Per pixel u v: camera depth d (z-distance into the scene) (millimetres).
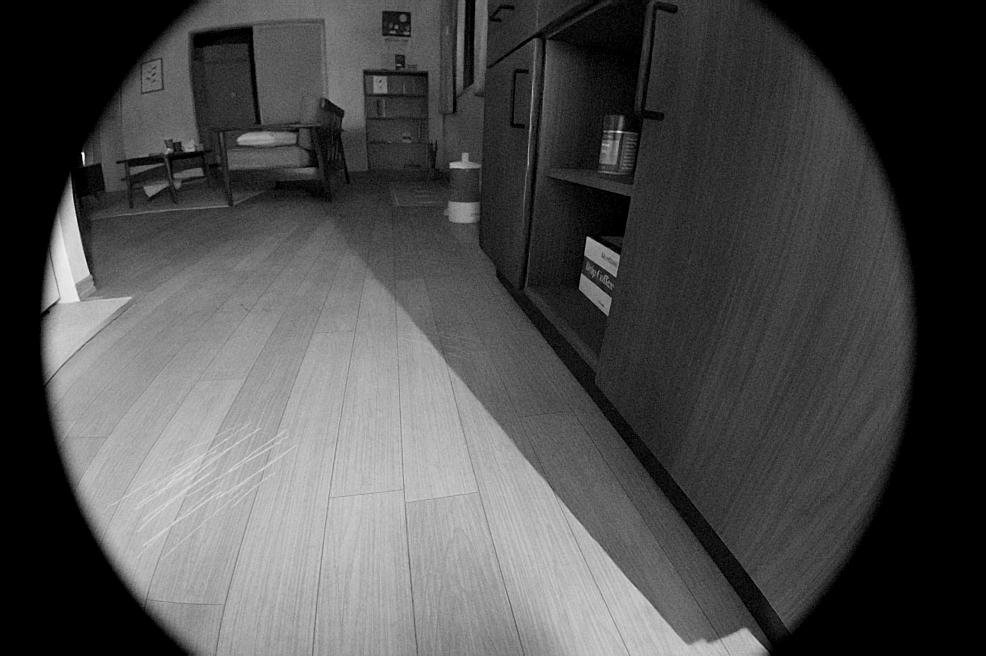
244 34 5936
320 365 788
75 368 719
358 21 4257
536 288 912
